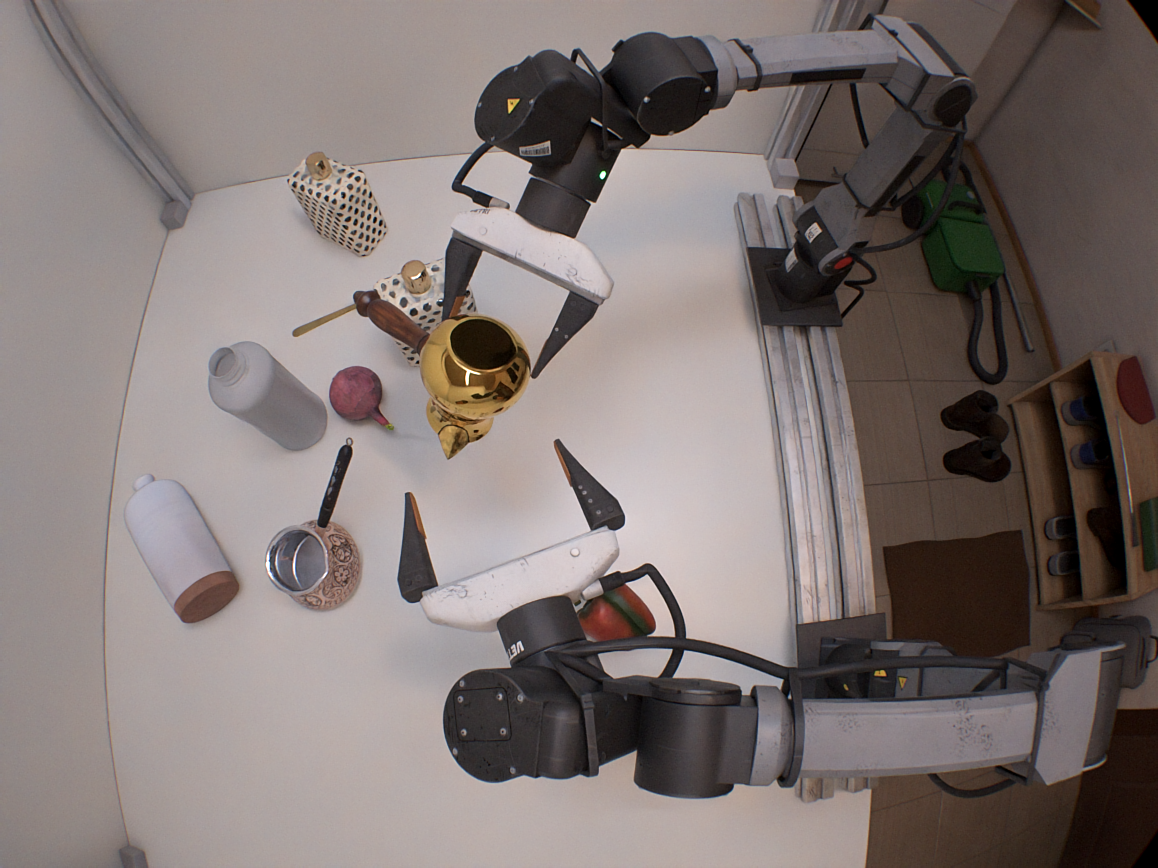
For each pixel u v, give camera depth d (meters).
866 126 1.532
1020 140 1.650
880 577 1.505
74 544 0.636
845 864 0.587
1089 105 1.166
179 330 0.810
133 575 0.700
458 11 0.618
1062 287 1.599
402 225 0.854
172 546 0.616
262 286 0.828
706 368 0.784
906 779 1.329
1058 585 1.426
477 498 0.736
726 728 0.260
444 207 0.863
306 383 0.781
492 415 0.427
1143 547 1.028
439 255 0.837
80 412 0.666
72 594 0.616
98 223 0.671
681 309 0.810
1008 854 1.197
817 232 0.635
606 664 0.678
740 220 0.837
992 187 1.902
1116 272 1.284
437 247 0.841
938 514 1.553
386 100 0.762
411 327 0.477
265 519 0.727
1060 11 1.059
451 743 0.266
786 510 0.713
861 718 0.250
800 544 0.676
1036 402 1.605
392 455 0.752
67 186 0.580
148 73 0.597
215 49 0.598
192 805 0.607
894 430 1.629
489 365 0.408
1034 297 1.763
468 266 0.433
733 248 0.840
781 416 0.724
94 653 0.641
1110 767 1.089
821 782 0.596
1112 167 1.163
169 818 0.597
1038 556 1.464
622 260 0.833
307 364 0.789
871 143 0.511
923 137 0.438
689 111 0.351
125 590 0.694
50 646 0.546
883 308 1.747
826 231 0.627
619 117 0.356
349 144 0.844
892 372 1.683
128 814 0.590
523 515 0.730
